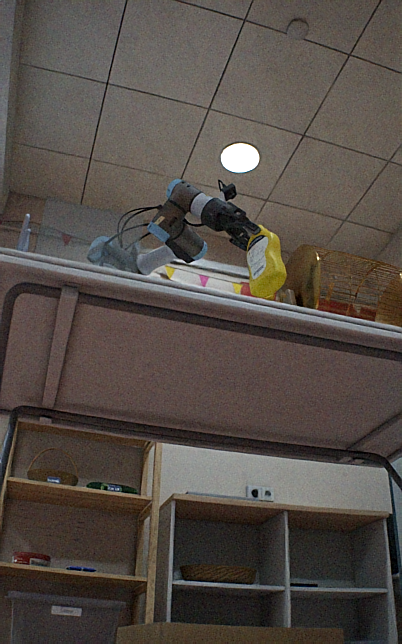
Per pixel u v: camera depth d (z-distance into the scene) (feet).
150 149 11.689
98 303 3.272
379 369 4.125
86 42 9.634
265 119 10.979
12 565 7.747
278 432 5.137
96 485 8.982
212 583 8.508
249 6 9.028
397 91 10.280
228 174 12.223
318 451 5.219
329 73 10.045
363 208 12.935
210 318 3.431
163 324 3.682
